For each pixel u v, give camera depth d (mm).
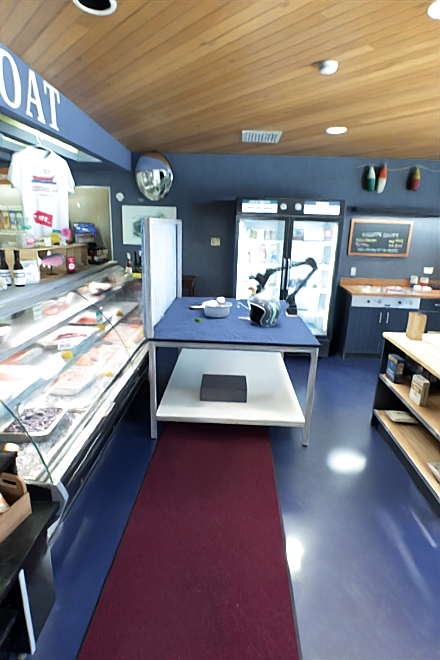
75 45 2160
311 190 4917
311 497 2406
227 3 1731
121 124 3681
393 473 2664
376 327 4780
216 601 1717
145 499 2338
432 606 1726
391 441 2969
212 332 2927
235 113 3258
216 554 1963
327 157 4798
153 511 2243
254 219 4357
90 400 2263
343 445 2990
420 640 1580
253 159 4844
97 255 3370
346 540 2082
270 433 3133
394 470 2698
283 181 4902
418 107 2967
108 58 2309
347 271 5188
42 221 2819
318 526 2174
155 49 2181
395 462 2791
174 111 3254
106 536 2062
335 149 4410
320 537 2097
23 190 2673
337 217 4354
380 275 5183
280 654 1510
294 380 4219
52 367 2097
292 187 4917
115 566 1876
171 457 2764
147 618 1633
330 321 4655
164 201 5039
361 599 1751
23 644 1447
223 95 2856
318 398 3795
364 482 2562
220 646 1532
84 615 1643
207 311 3367
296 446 2959
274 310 3091
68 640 1542
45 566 1562
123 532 2090
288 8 1754
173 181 4963
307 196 4940
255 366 3968
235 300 4172
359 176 4843
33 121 2530
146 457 2766
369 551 2014
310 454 2860
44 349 2381
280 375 3750
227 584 1800
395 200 4904
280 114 3247
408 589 1805
